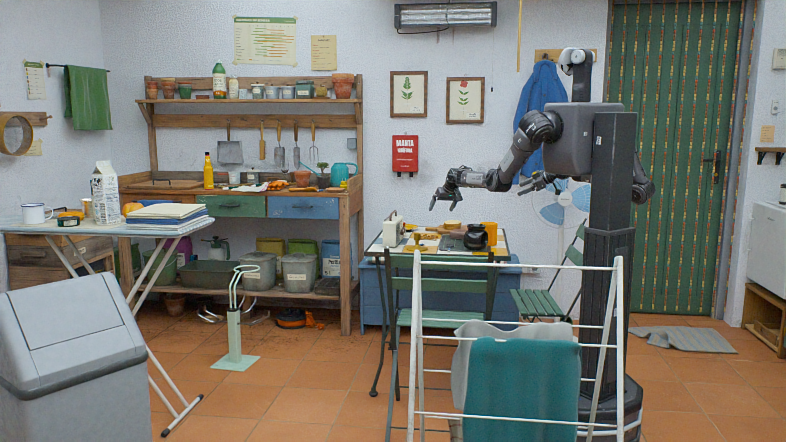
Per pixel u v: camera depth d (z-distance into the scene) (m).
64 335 1.684
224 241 4.079
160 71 4.053
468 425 1.648
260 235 4.157
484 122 3.818
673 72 3.786
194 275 3.776
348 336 3.659
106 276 1.863
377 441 2.486
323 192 3.548
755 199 3.676
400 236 2.915
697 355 3.374
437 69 3.802
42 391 1.588
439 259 2.343
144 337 3.641
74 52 3.801
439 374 3.126
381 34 3.812
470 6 3.633
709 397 2.874
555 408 1.618
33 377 1.575
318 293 3.664
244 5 3.899
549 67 3.623
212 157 4.108
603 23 3.622
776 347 3.386
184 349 3.455
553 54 3.671
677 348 3.438
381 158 3.950
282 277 4.019
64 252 3.217
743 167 3.713
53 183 3.639
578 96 2.270
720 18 3.695
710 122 3.807
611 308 1.692
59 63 3.666
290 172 3.911
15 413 1.616
